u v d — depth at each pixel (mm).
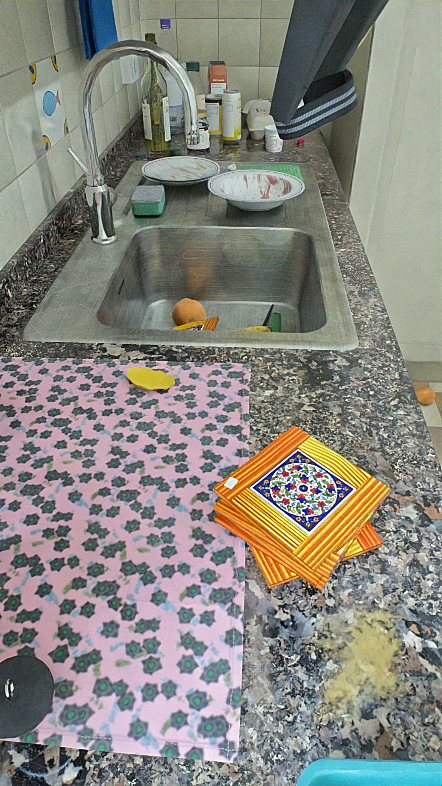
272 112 372
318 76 405
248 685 382
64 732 355
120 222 1061
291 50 323
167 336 736
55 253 956
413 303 1761
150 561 463
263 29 1730
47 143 960
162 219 1071
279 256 1069
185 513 503
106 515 501
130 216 1103
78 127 1125
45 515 501
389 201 1536
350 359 696
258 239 1049
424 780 274
